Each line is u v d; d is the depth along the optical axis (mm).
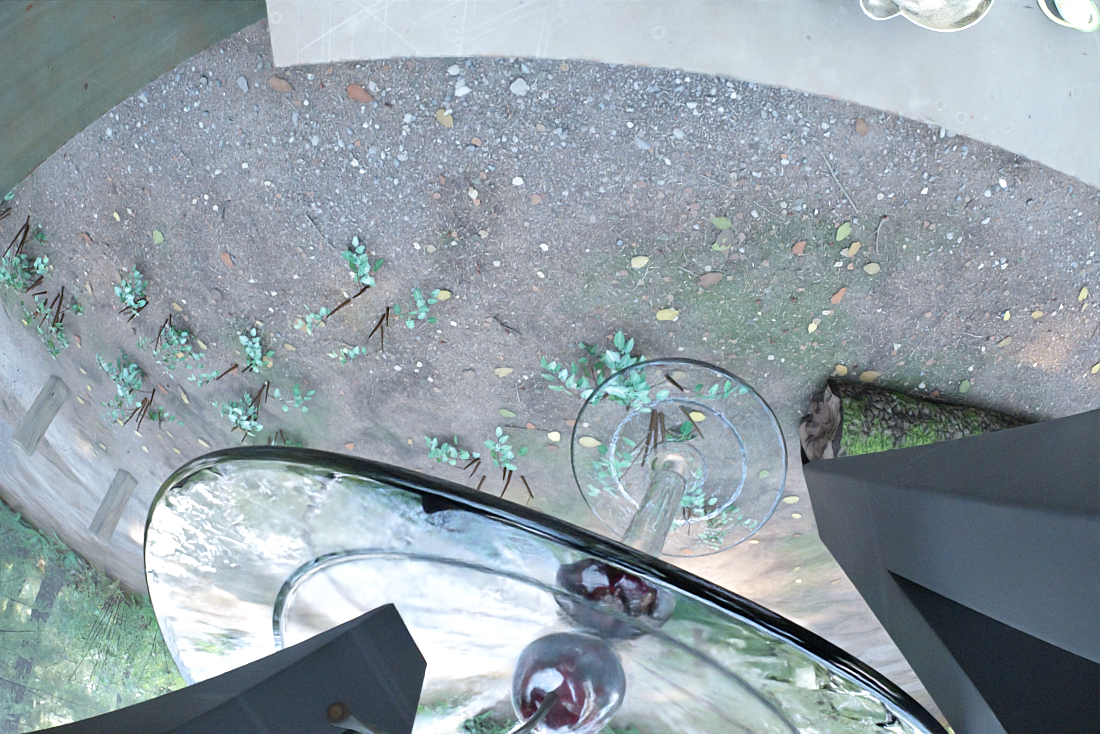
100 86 287
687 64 330
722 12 302
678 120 1296
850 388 1720
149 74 338
